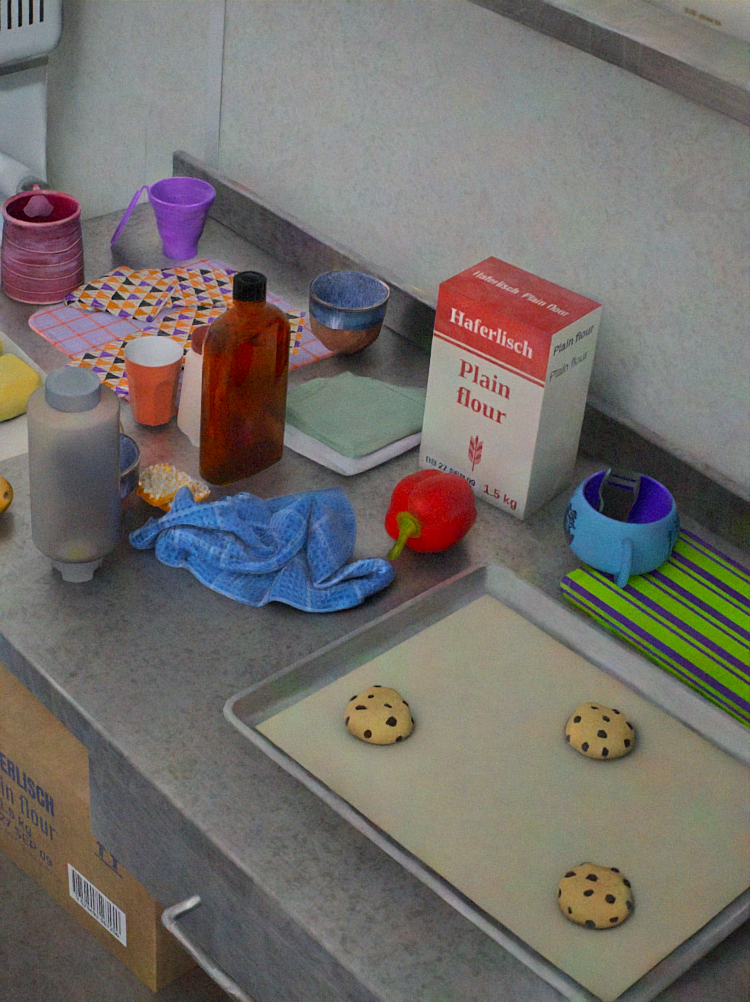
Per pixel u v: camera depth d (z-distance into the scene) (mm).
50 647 1472
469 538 1650
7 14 2099
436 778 1376
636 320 1737
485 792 1367
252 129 2112
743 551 1664
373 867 1298
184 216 2005
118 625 1504
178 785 1351
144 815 1397
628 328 1749
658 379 1742
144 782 1364
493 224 1847
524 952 1212
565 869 1305
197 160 2152
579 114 1696
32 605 1515
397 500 1597
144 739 1390
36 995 2003
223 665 1473
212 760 1378
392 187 1951
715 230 1617
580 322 1591
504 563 1622
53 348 1871
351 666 1482
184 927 1417
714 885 1301
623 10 1268
